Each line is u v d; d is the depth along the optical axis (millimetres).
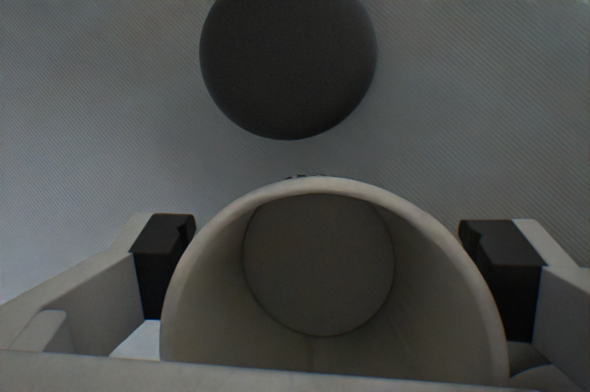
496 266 75
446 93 185
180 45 215
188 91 214
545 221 175
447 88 184
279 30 112
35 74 235
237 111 117
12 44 239
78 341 77
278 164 202
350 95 111
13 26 239
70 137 230
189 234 97
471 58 182
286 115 113
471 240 85
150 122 219
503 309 77
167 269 86
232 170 208
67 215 230
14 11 239
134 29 221
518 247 78
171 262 85
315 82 110
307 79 111
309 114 112
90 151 227
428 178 186
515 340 78
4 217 240
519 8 178
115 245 88
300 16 111
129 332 87
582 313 67
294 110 112
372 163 192
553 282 71
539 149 176
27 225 236
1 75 241
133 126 221
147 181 219
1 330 66
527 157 177
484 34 181
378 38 191
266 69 113
